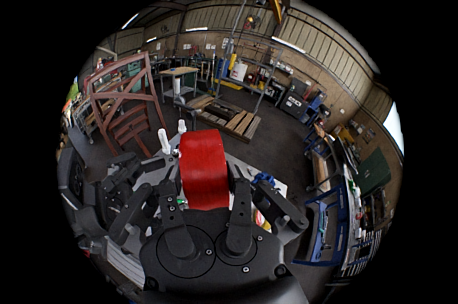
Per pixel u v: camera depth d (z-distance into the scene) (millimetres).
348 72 1196
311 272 672
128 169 103
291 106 3174
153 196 70
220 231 51
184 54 3449
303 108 2980
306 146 2499
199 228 50
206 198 109
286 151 2094
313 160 1769
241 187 86
